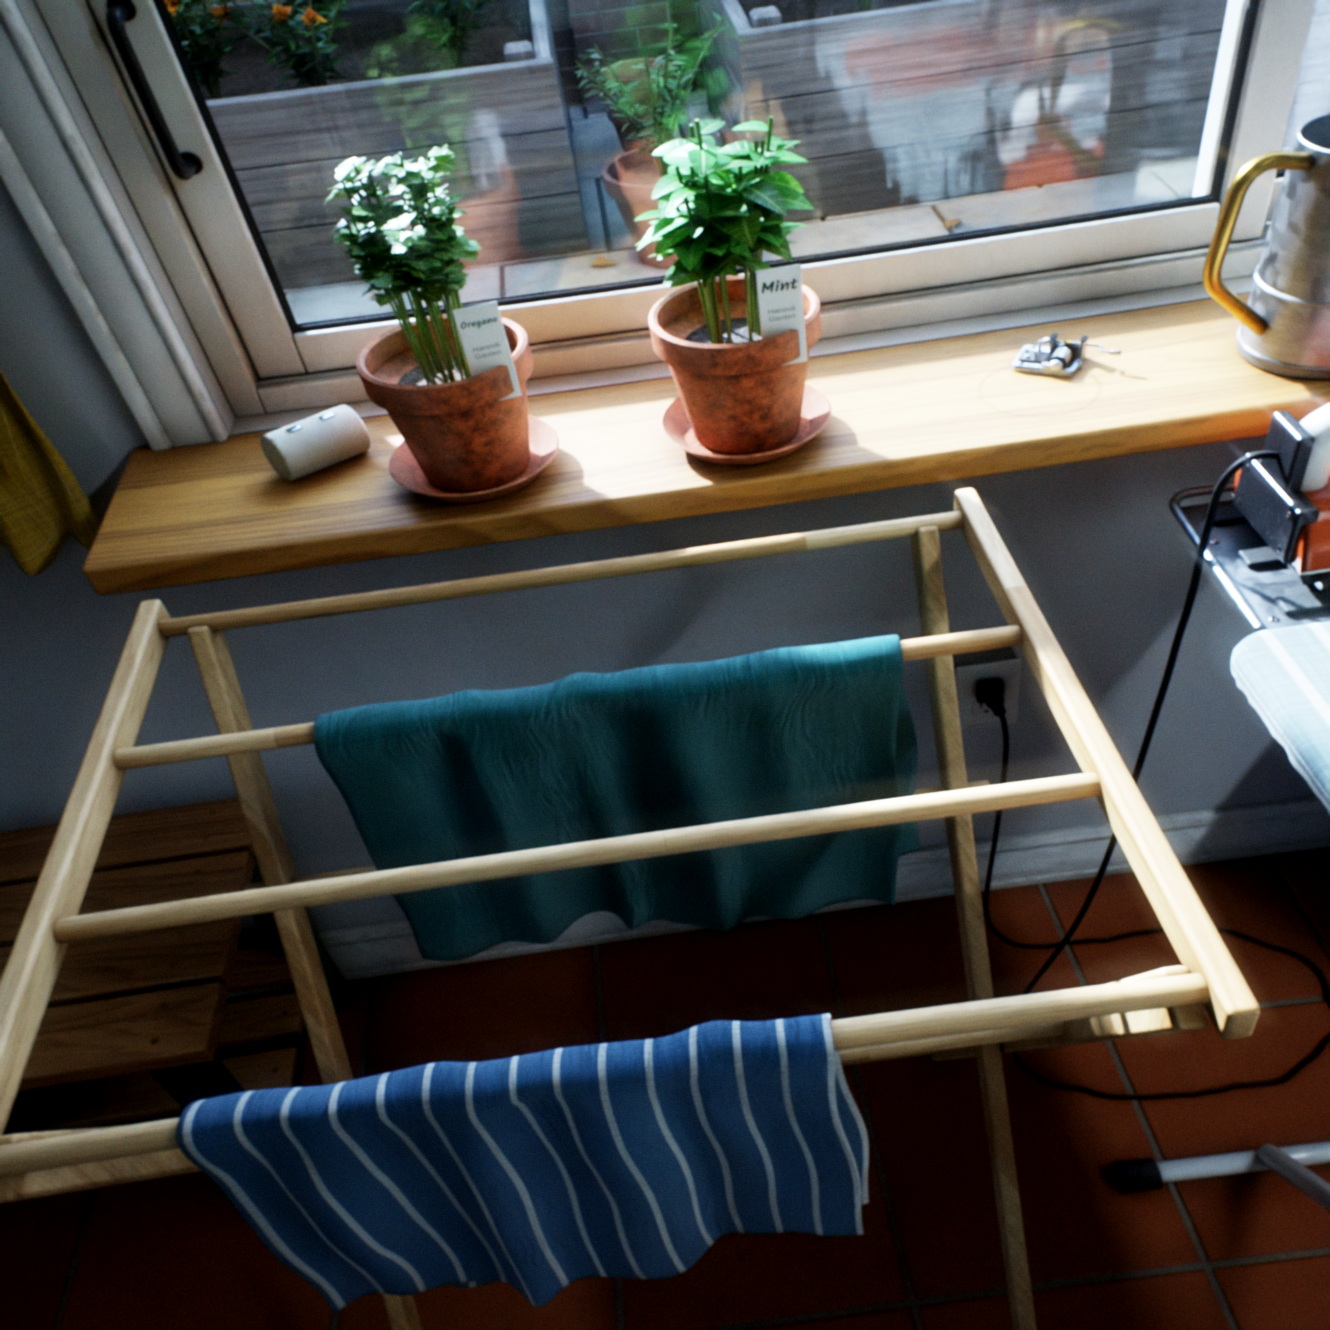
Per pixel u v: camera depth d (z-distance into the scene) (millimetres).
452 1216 760
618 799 951
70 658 1338
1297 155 935
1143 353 1100
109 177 1004
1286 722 845
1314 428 899
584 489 1031
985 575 941
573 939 1786
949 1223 1454
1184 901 678
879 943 1743
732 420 1006
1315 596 944
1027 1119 1536
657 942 1785
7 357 1091
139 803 1510
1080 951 1704
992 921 1754
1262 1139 1492
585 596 1346
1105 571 1395
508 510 1019
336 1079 1097
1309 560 925
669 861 1012
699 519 1286
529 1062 649
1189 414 1019
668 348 967
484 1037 1699
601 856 757
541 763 895
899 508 1302
